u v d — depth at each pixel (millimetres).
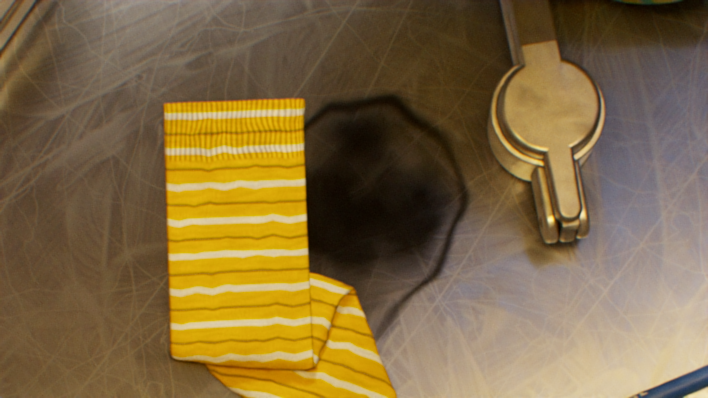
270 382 924
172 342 922
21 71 954
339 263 940
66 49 956
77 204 943
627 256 941
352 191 944
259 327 922
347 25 959
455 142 950
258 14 960
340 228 941
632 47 959
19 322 933
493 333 935
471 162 948
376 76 955
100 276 937
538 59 916
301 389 923
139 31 958
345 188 945
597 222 944
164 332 933
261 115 948
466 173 947
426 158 949
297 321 924
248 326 922
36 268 938
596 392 930
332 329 931
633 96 955
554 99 912
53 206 943
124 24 958
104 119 950
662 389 922
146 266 938
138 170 946
